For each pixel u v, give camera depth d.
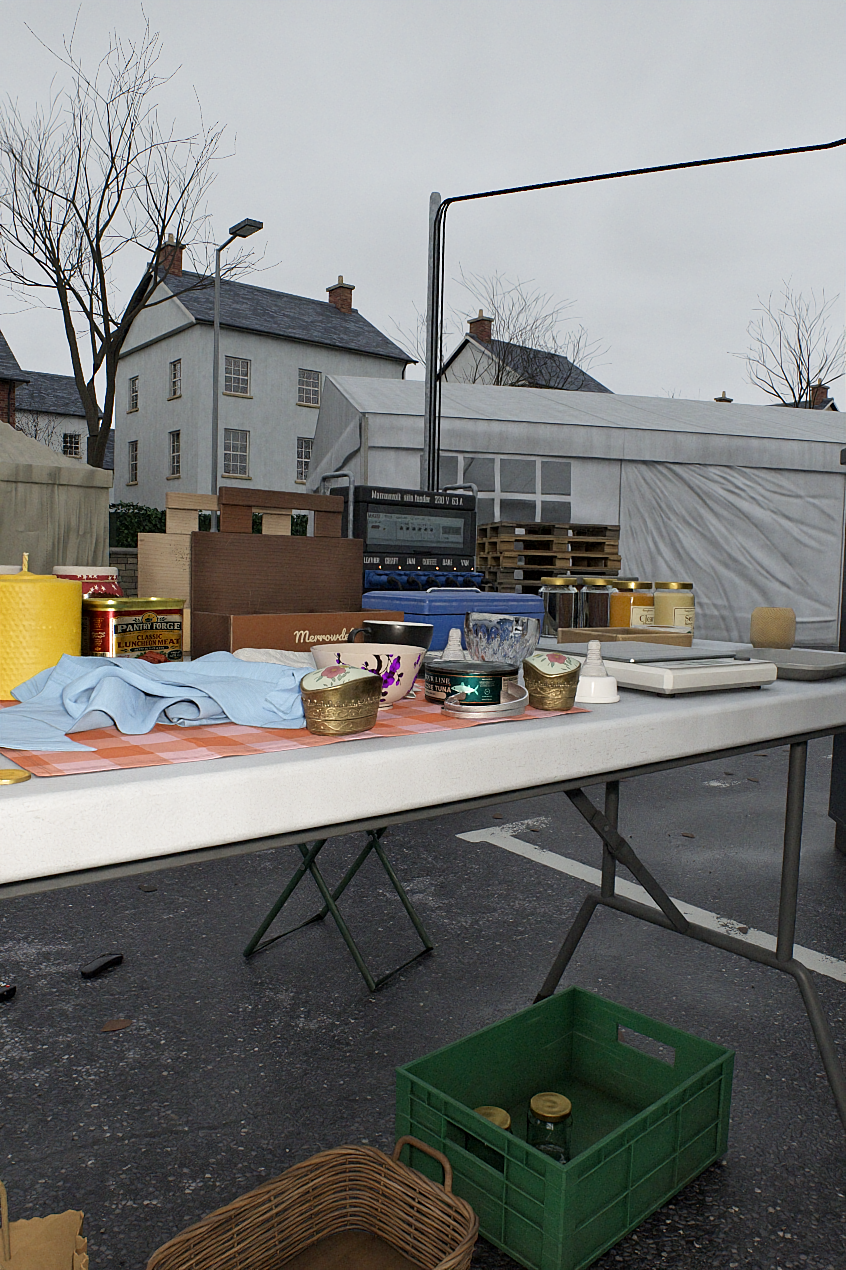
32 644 0.770
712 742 0.855
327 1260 1.098
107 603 0.822
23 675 0.768
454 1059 1.325
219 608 1.148
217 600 1.145
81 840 0.484
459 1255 0.977
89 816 0.486
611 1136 1.106
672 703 0.865
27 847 0.466
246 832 0.548
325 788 0.582
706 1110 1.282
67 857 0.480
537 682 0.783
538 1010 1.453
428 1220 1.092
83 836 0.485
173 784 0.518
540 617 1.466
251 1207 1.063
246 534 1.168
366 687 0.653
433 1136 1.213
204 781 0.529
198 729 0.663
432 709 0.786
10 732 0.618
